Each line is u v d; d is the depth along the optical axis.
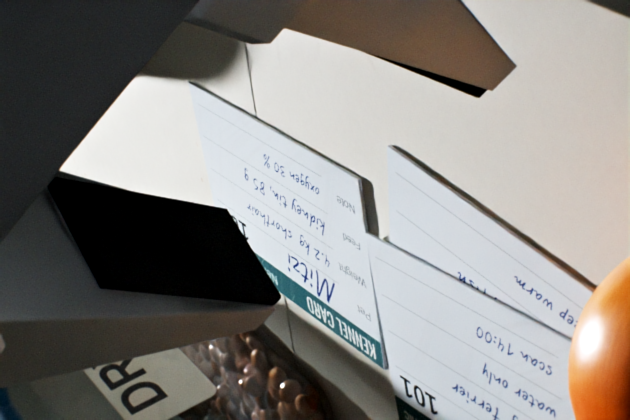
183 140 0.662
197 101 0.619
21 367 0.131
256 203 0.609
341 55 0.484
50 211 0.141
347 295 0.565
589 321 0.305
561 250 0.413
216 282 0.151
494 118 0.415
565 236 0.408
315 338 0.622
